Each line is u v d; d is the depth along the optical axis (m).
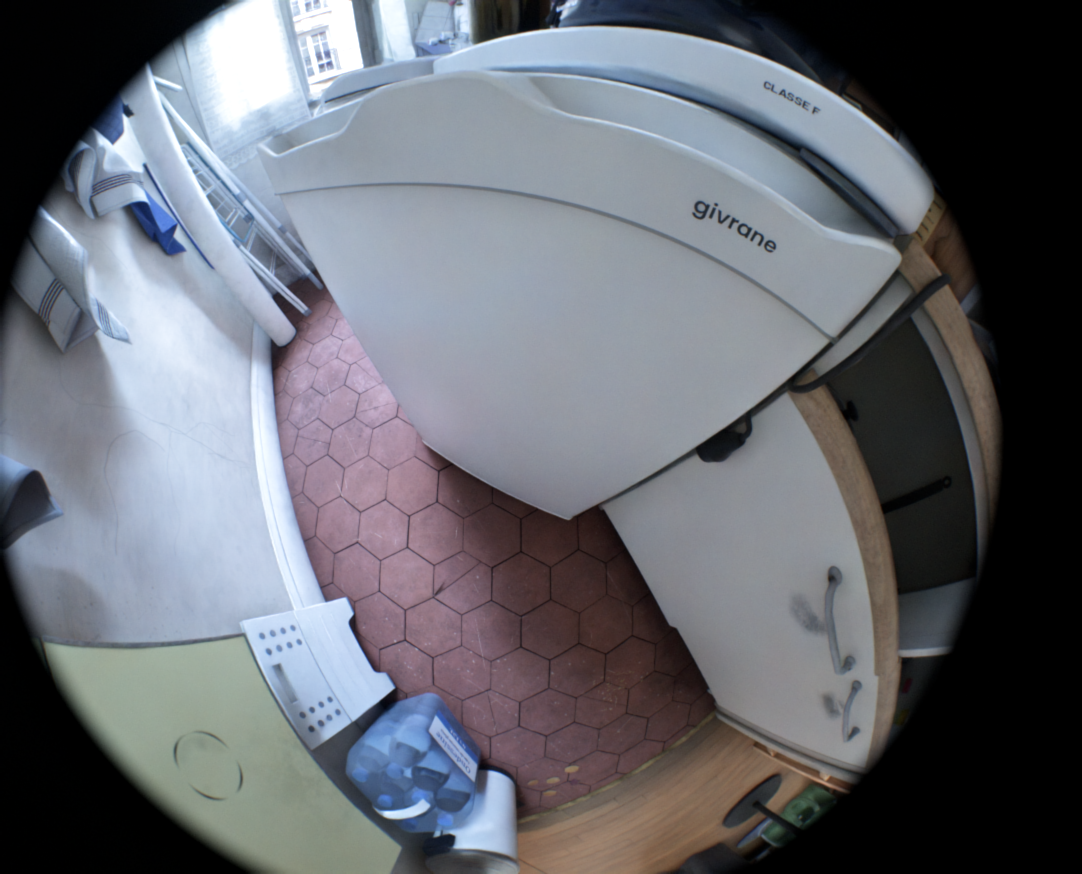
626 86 0.056
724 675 0.364
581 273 0.137
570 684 0.561
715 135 0.055
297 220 0.204
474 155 0.094
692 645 0.481
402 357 0.360
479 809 0.254
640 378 0.184
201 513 0.396
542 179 0.094
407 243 0.173
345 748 0.314
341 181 0.132
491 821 0.214
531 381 0.255
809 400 0.142
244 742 0.123
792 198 0.053
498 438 0.428
